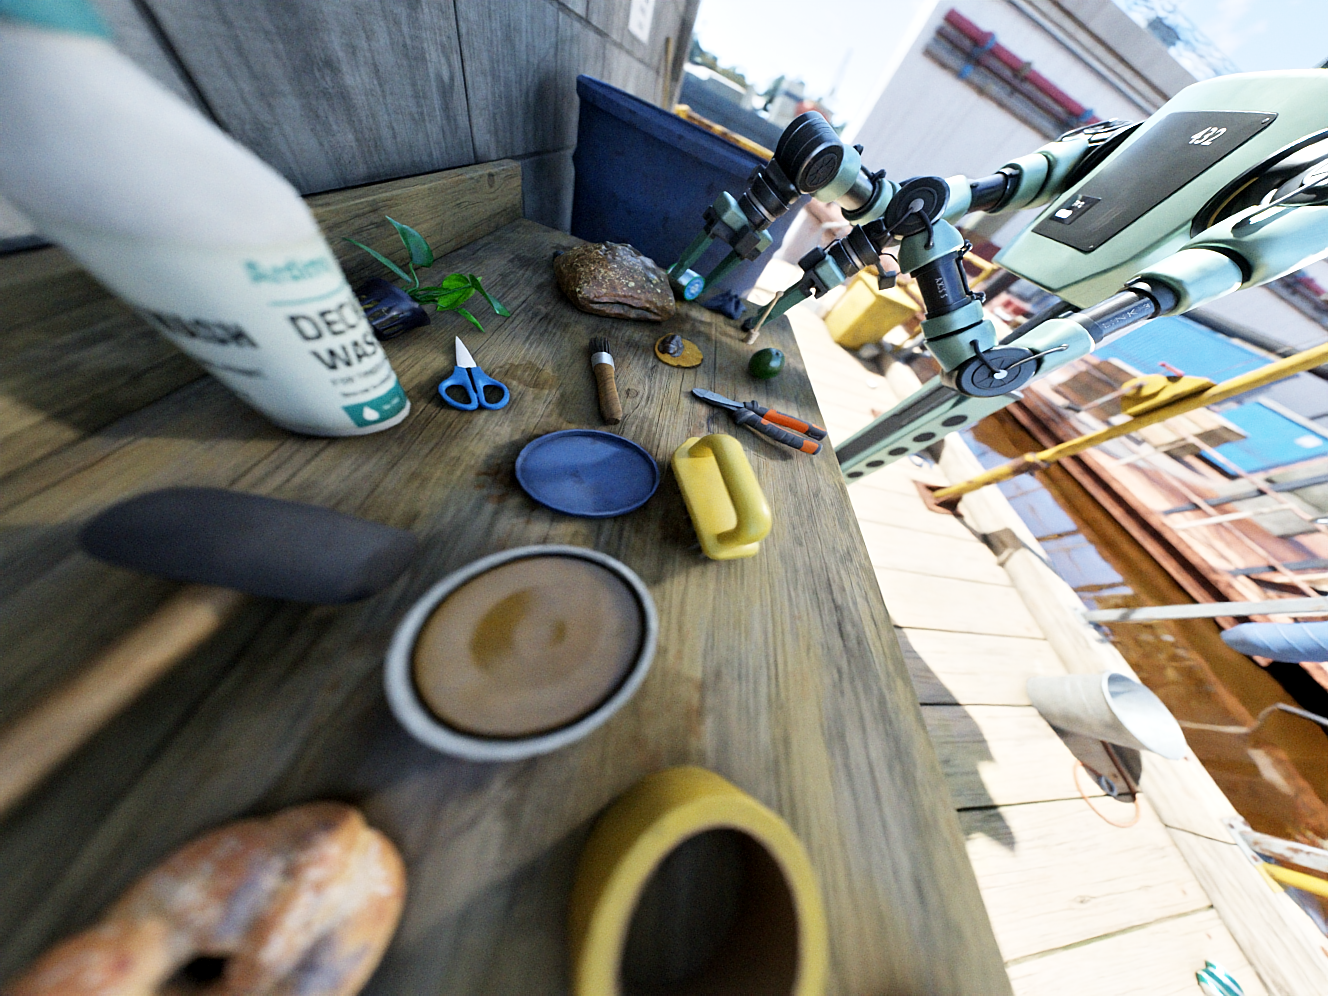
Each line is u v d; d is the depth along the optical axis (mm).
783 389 532
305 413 214
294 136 295
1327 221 338
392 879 131
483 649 154
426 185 384
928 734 251
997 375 492
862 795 212
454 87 447
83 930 112
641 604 192
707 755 199
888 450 1017
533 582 180
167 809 131
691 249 552
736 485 244
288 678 164
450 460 266
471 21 437
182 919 107
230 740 147
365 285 295
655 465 321
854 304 3100
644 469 323
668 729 201
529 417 321
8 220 183
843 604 302
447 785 158
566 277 452
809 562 320
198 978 114
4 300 159
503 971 133
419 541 221
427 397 297
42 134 103
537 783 169
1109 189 500
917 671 1218
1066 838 1015
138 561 143
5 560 158
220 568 145
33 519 170
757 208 490
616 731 192
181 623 141
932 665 1256
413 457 257
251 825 127
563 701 151
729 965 146
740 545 251
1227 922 1001
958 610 1484
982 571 1721
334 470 232
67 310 177
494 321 399
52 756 117
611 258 445
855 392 2665
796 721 227
